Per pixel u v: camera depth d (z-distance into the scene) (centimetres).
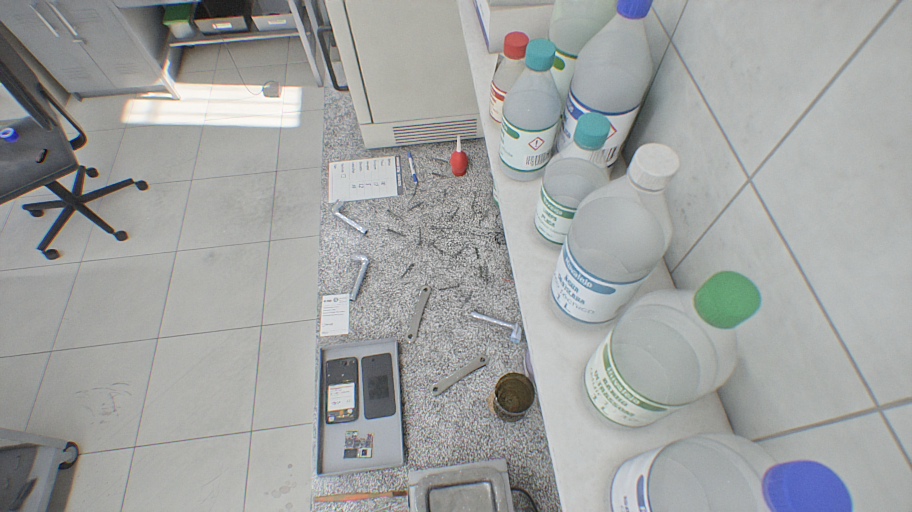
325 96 147.7
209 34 274.0
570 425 47.5
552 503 89.6
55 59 250.6
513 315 109.4
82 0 226.6
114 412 186.0
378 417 97.4
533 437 95.7
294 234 228.4
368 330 107.8
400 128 128.7
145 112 272.3
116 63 257.1
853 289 31.7
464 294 112.3
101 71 260.0
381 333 107.4
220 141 260.2
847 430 33.5
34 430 182.8
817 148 33.2
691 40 46.7
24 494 158.0
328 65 112.8
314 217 233.5
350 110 144.5
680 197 52.2
